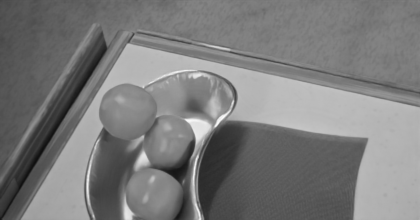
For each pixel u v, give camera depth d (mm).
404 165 1063
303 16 2287
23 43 2287
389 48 2201
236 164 1077
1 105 2162
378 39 2222
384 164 1065
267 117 1121
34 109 2147
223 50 1205
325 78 1155
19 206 1060
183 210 1010
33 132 1086
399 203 1030
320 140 1091
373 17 2270
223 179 1065
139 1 2358
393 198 1035
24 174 1087
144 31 1236
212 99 1110
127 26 2303
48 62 2241
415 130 1094
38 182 1080
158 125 1045
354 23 2261
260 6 2319
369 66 2168
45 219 1046
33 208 1057
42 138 1109
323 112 1120
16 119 2131
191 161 1072
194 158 1031
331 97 1135
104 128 1054
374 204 1031
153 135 1043
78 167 1090
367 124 1104
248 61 1182
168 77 1103
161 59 1193
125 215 1037
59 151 1108
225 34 2264
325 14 2287
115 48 1211
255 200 1044
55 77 2208
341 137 1092
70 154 1103
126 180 1067
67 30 2307
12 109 2152
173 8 2334
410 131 1094
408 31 2232
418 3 2291
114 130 1024
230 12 2312
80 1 2372
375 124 1104
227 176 1067
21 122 2125
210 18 2303
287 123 1113
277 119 1118
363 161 1070
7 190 1056
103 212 1006
